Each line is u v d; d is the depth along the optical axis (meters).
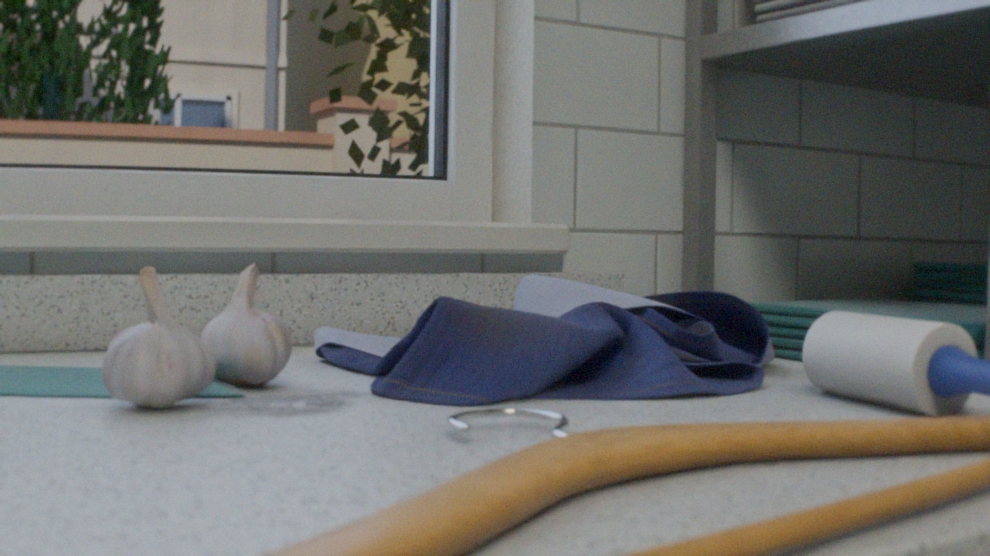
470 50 1.038
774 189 1.133
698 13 1.041
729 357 0.734
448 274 0.942
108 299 0.808
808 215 1.159
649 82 1.048
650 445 0.413
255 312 0.638
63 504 0.350
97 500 0.358
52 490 0.368
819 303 1.027
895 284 1.234
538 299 0.757
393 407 0.576
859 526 0.324
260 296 0.865
